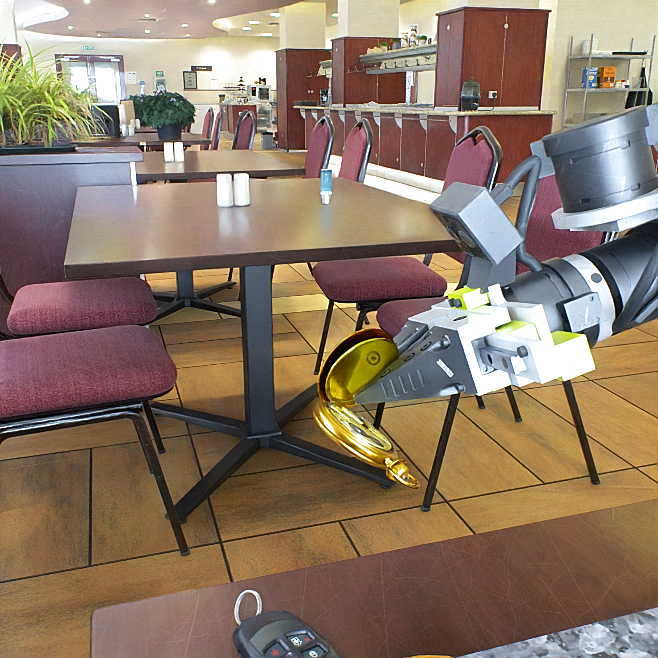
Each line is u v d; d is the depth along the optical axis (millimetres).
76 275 1287
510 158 7485
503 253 406
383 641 390
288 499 1917
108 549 1707
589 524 497
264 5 12476
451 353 392
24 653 1389
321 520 1821
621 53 9378
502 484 1989
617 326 424
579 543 475
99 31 17165
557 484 1988
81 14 13778
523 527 493
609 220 415
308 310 3620
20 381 1484
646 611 408
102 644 389
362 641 390
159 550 1703
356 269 2416
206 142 5015
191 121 5132
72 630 1448
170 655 381
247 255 1371
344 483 1996
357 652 383
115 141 4899
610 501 1904
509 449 2186
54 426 1467
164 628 400
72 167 2425
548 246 1989
